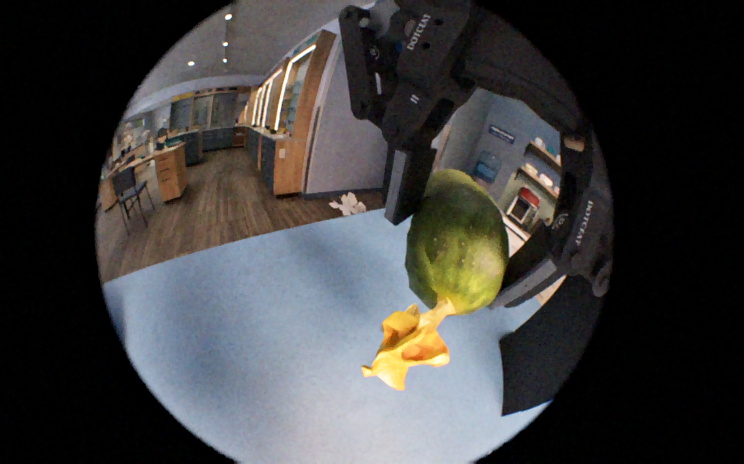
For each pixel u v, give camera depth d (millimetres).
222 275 196
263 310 182
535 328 113
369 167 2451
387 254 357
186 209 1197
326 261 294
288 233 326
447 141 659
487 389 107
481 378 131
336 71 1121
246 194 1798
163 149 837
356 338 189
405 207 70
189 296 139
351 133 1827
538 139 536
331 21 718
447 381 138
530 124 588
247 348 131
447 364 164
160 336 59
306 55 1115
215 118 2895
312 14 521
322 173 1958
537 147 554
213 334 121
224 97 2624
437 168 769
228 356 110
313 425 75
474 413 72
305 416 84
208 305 148
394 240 410
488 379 124
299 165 1789
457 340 203
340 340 182
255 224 1404
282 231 326
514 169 913
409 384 138
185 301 129
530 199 668
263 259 253
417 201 75
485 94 646
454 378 141
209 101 2325
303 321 190
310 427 72
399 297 265
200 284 164
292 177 1828
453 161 891
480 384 121
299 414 84
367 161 2337
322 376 135
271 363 129
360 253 337
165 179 933
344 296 242
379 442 61
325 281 257
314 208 1931
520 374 82
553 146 456
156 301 90
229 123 3383
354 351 172
